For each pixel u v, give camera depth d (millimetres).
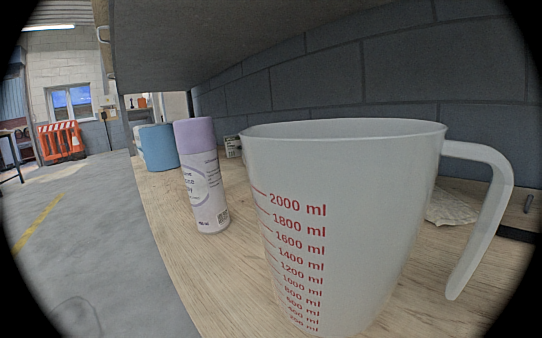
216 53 669
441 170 421
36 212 756
